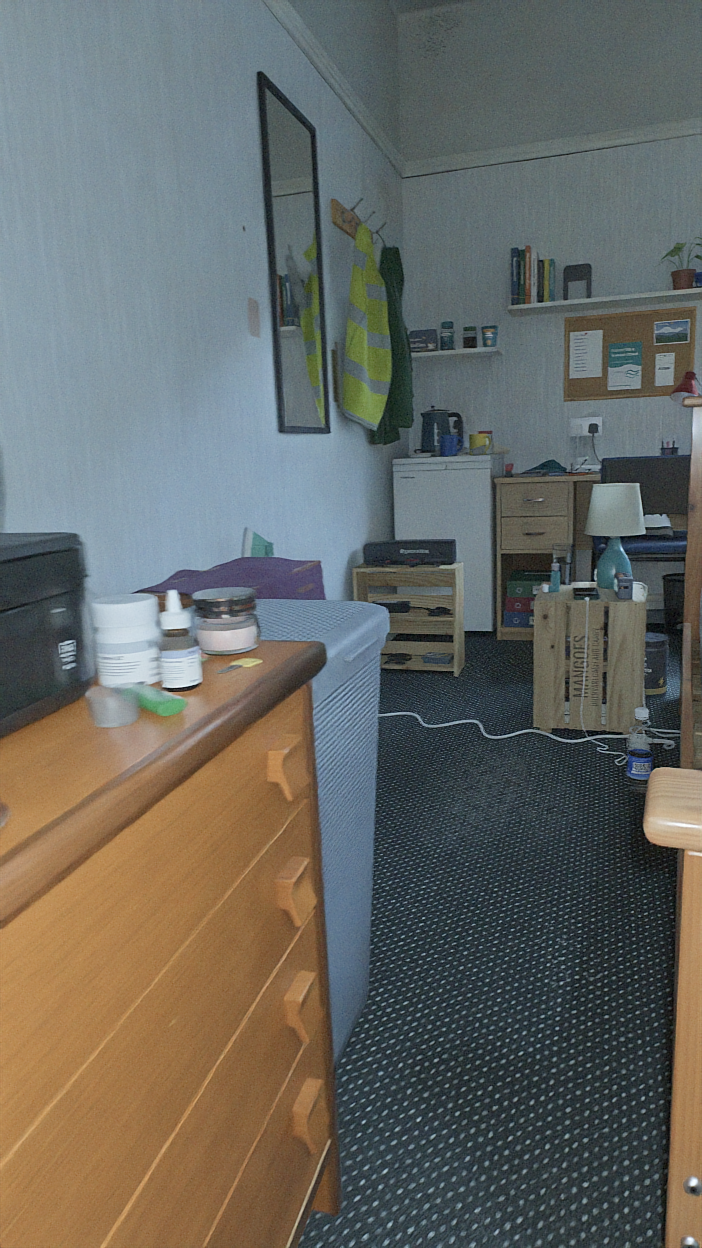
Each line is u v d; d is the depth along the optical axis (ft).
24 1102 1.389
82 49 5.006
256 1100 2.347
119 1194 1.675
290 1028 2.597
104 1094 1.616
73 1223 1.528
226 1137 2.159
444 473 11.741
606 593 8.069
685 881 1.980
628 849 5.751
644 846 5.784
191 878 1.942
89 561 5.188
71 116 4.919
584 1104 3.558
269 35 7.697
